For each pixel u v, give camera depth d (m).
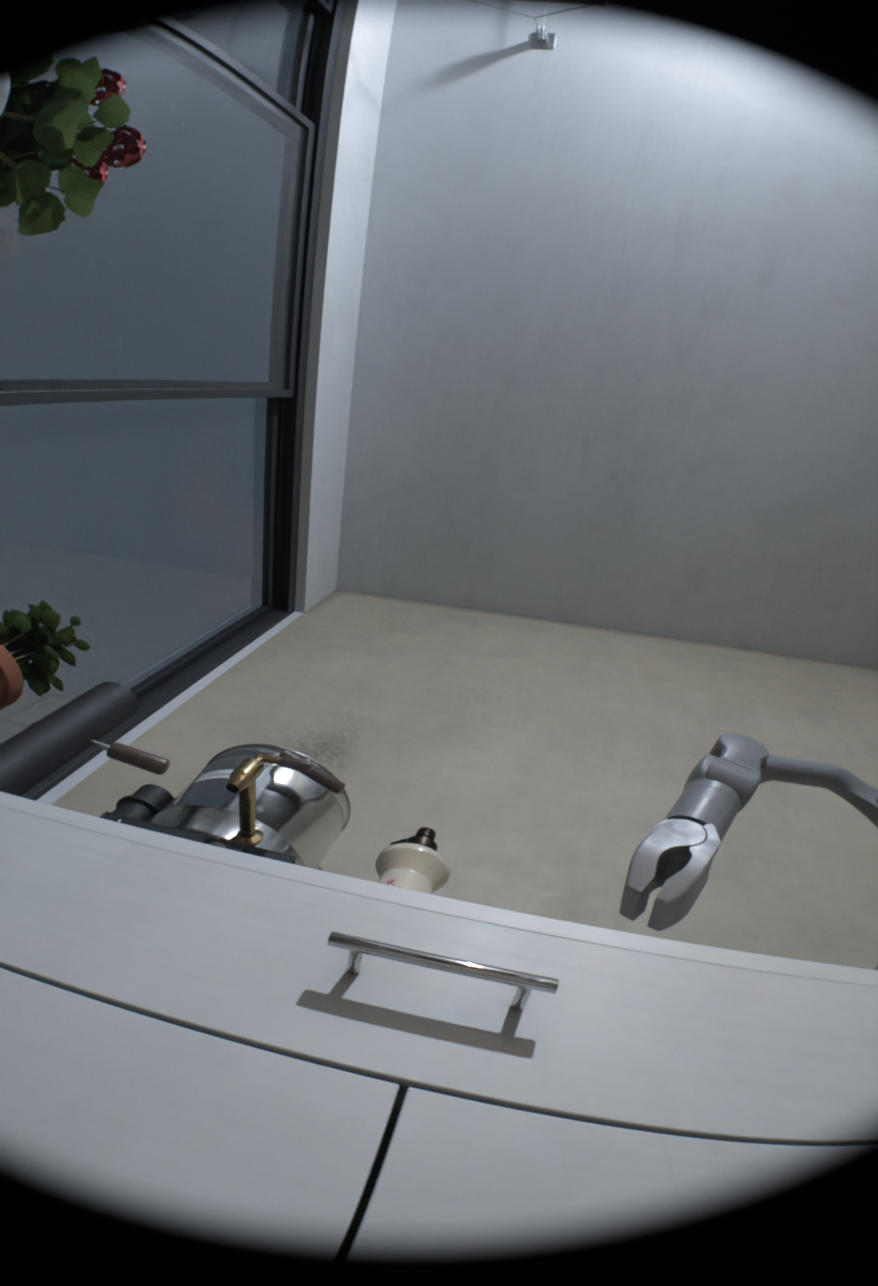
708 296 1.676
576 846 1.101
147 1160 0.261
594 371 1.828
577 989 0.387
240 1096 0.301
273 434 1.751
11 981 0.350
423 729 1.433
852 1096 0.311
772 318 1.663
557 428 1.919
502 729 1.463
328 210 1.539
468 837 1.102
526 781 1.276
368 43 1.417
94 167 0.700
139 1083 0.301
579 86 1.499
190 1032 0.334
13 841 0.465
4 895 0.414
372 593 2.292
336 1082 0.315
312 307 1.655
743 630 2.061
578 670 1.811
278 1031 0.343
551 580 2.129
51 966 0.366
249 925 0.416
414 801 1.186
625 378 1.818
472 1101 0.310
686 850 0.674
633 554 2.033
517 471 2.000
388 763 1.296
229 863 0.476
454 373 1.913
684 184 1.562
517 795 1.229
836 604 1.959
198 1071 0.312
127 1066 0.309
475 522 2.099
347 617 2.054
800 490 1.842
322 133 1.431
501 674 1.743
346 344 1.868
